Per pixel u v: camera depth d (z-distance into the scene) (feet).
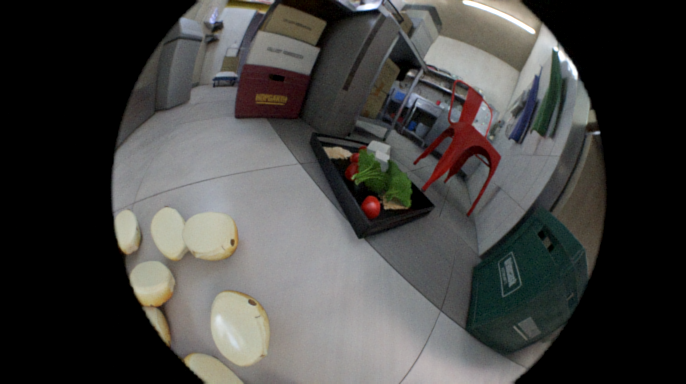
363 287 0.733
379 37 1.461
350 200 1.097
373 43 1.523
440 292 0.847
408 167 3.086
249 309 0.285
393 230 1.259
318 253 0.806
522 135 1.794
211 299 0.266
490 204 2.199
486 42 2.851
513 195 1.440
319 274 0.700
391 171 1.447
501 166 2.612
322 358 0.311
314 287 0.625
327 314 0.528
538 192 0.790
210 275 0.351
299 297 0.545
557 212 0.469
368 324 0.543
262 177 1.066
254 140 1.435
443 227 1.682
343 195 1.180
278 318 0.405
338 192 1.248
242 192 0.851
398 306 0.684
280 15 0.786
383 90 2.814
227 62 3.445
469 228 2.064
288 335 0.355
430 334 0.530
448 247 1.375
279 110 2.225
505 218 1.374
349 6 1.006
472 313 0.625
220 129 1.272
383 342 0.460
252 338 0.203
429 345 0.451
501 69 3.620
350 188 1.437
